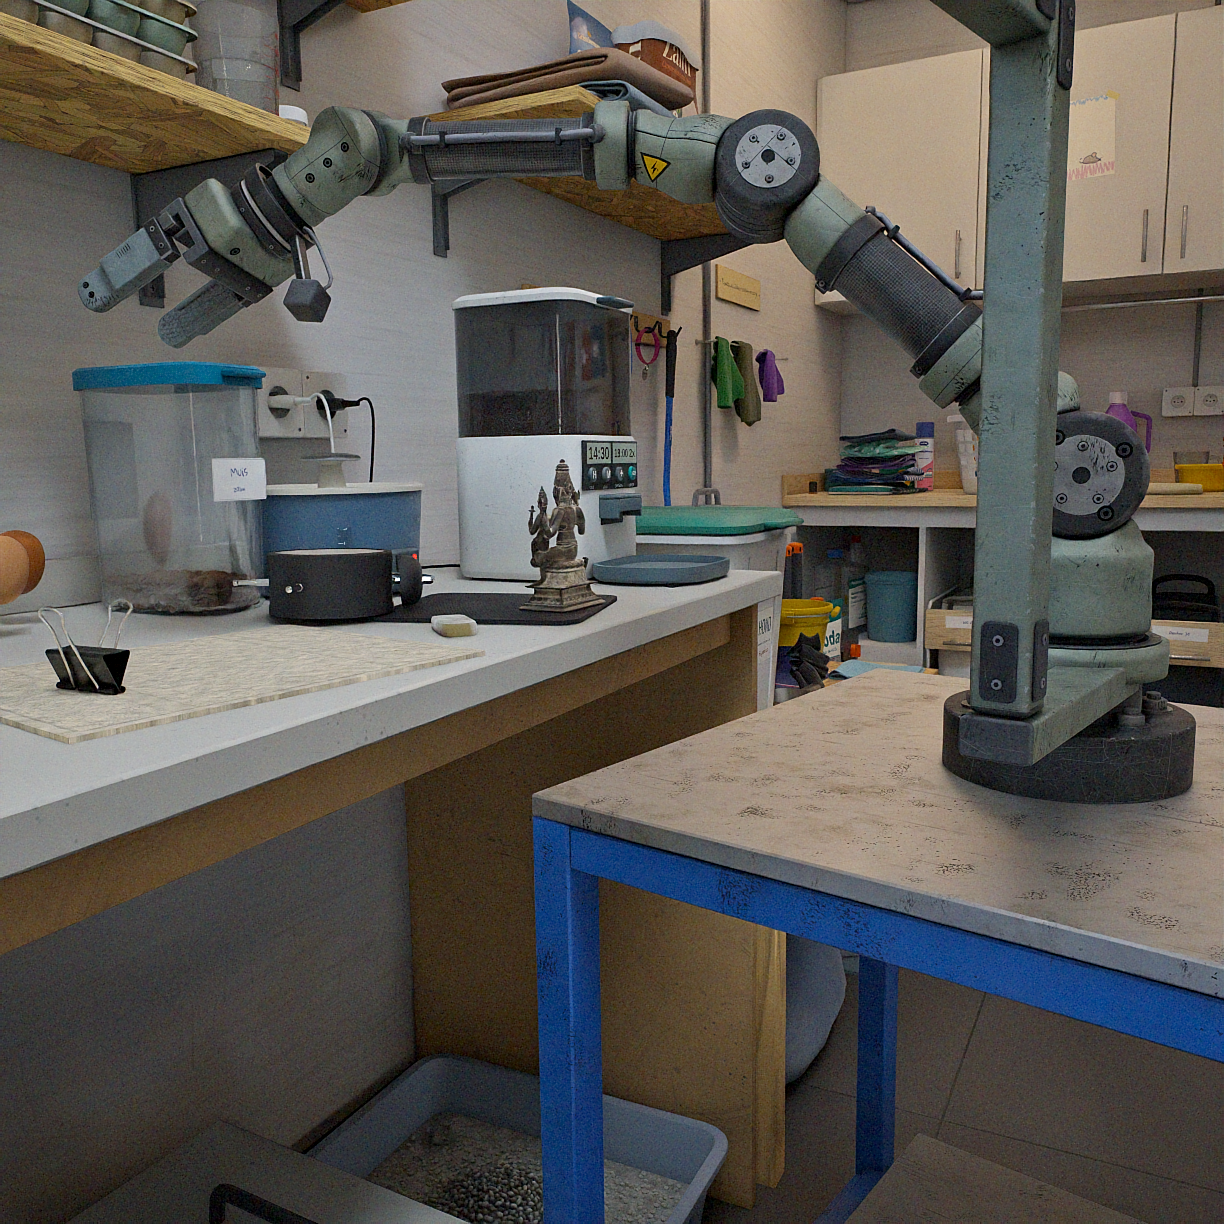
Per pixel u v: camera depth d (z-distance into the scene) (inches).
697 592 45.46
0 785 19.26
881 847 25.07
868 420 145.14
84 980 46.35
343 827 60.70
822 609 90.73
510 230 72.62
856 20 139.02
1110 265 117.14
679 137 30.27
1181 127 112.43
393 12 60.92
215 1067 53.19
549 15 75.60
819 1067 71.33
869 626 128.07
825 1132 64.46
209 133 40.85
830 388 141.73
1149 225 114.95
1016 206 21.41
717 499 79.03
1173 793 28.33
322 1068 60.18
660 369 94.82
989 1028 75.84
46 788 19.03
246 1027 54.90
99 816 19.41
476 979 64.51
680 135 30.27
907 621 125.77
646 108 61.46
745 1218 57.28
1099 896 22.11
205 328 35.22
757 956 58.07
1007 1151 62.44
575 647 34.85
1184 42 111.32
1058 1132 64.11
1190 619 111.22
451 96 64.24
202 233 31.17
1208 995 19.41
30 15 32.96
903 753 32.95
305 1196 42.66
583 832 28.56
